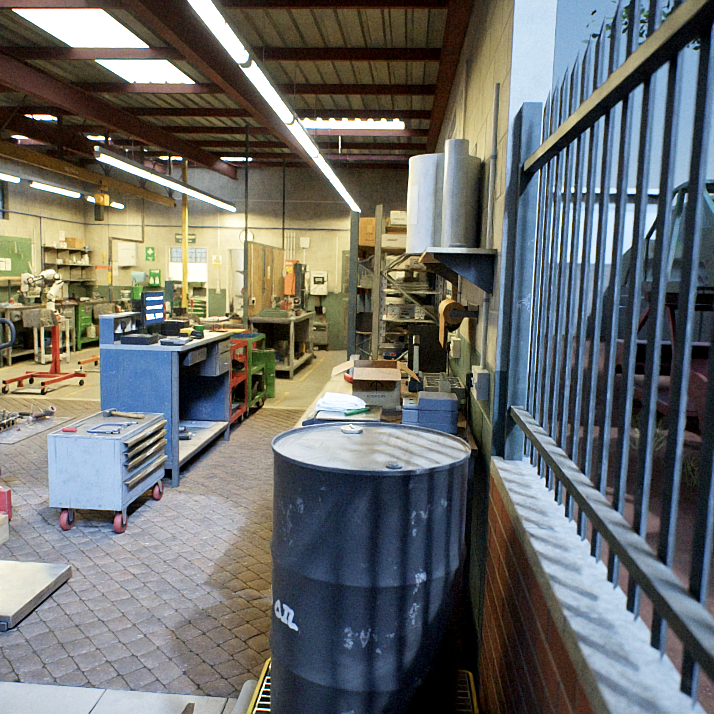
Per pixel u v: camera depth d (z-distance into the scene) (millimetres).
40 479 4935
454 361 4345
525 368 2298
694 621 858
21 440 6024
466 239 2982
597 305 1451
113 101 8272
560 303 1806
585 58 1649
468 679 2365
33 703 2397
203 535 3964
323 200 13781
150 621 2973
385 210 13713
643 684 1048
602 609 1286
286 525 1828
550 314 1929
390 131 9642
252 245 9885
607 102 1343
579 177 1651
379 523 1711
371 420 2685
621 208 1310
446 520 1796
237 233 13990
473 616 2758
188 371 5740
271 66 6509
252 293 10091
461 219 2792
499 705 2004
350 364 3292
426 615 1787
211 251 14075
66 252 13513
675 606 897
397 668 1768
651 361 1137
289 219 13878
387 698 1771
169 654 2721
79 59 6052
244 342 6778
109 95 7945
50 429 6482
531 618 1576
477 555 2695
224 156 12408
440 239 2956
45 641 2791
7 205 11524
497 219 2447
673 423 1031
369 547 1718
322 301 14026
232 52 3900
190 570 3494
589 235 1555
